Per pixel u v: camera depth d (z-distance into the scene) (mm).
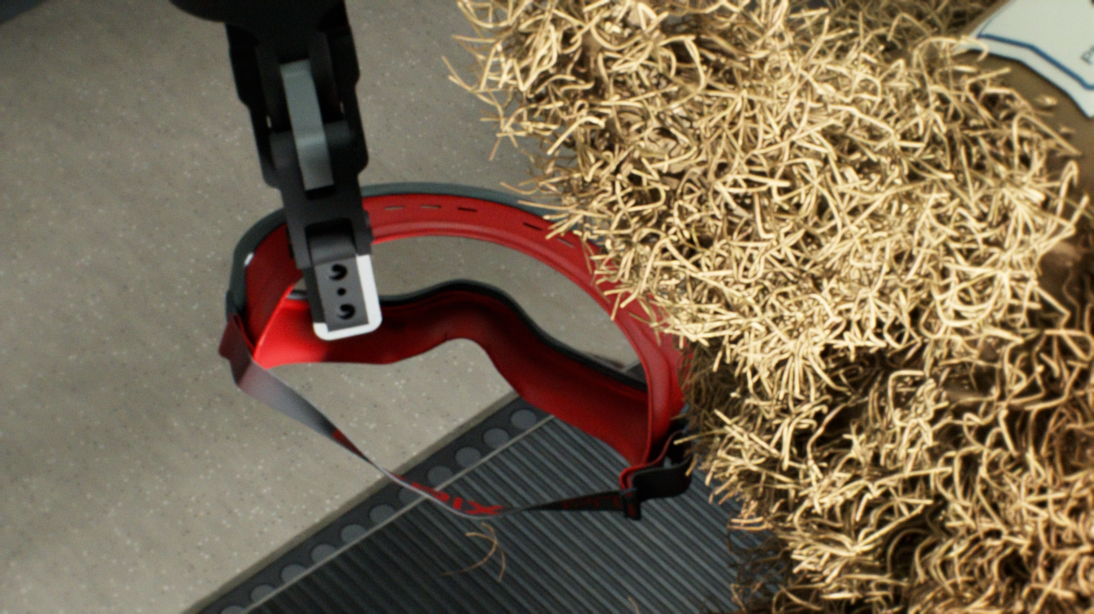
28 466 2458
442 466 2440
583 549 1291
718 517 1302
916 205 738
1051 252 814
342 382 2515
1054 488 820
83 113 2735
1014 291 799
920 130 747
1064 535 830
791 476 888
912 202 753
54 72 2771
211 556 2393
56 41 2799
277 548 2398
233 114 2732
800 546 916
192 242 2625
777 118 694
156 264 2608
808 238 753
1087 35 826
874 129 745
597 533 1297
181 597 2367
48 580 2380
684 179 710
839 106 713
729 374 857
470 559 1288
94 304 2577
